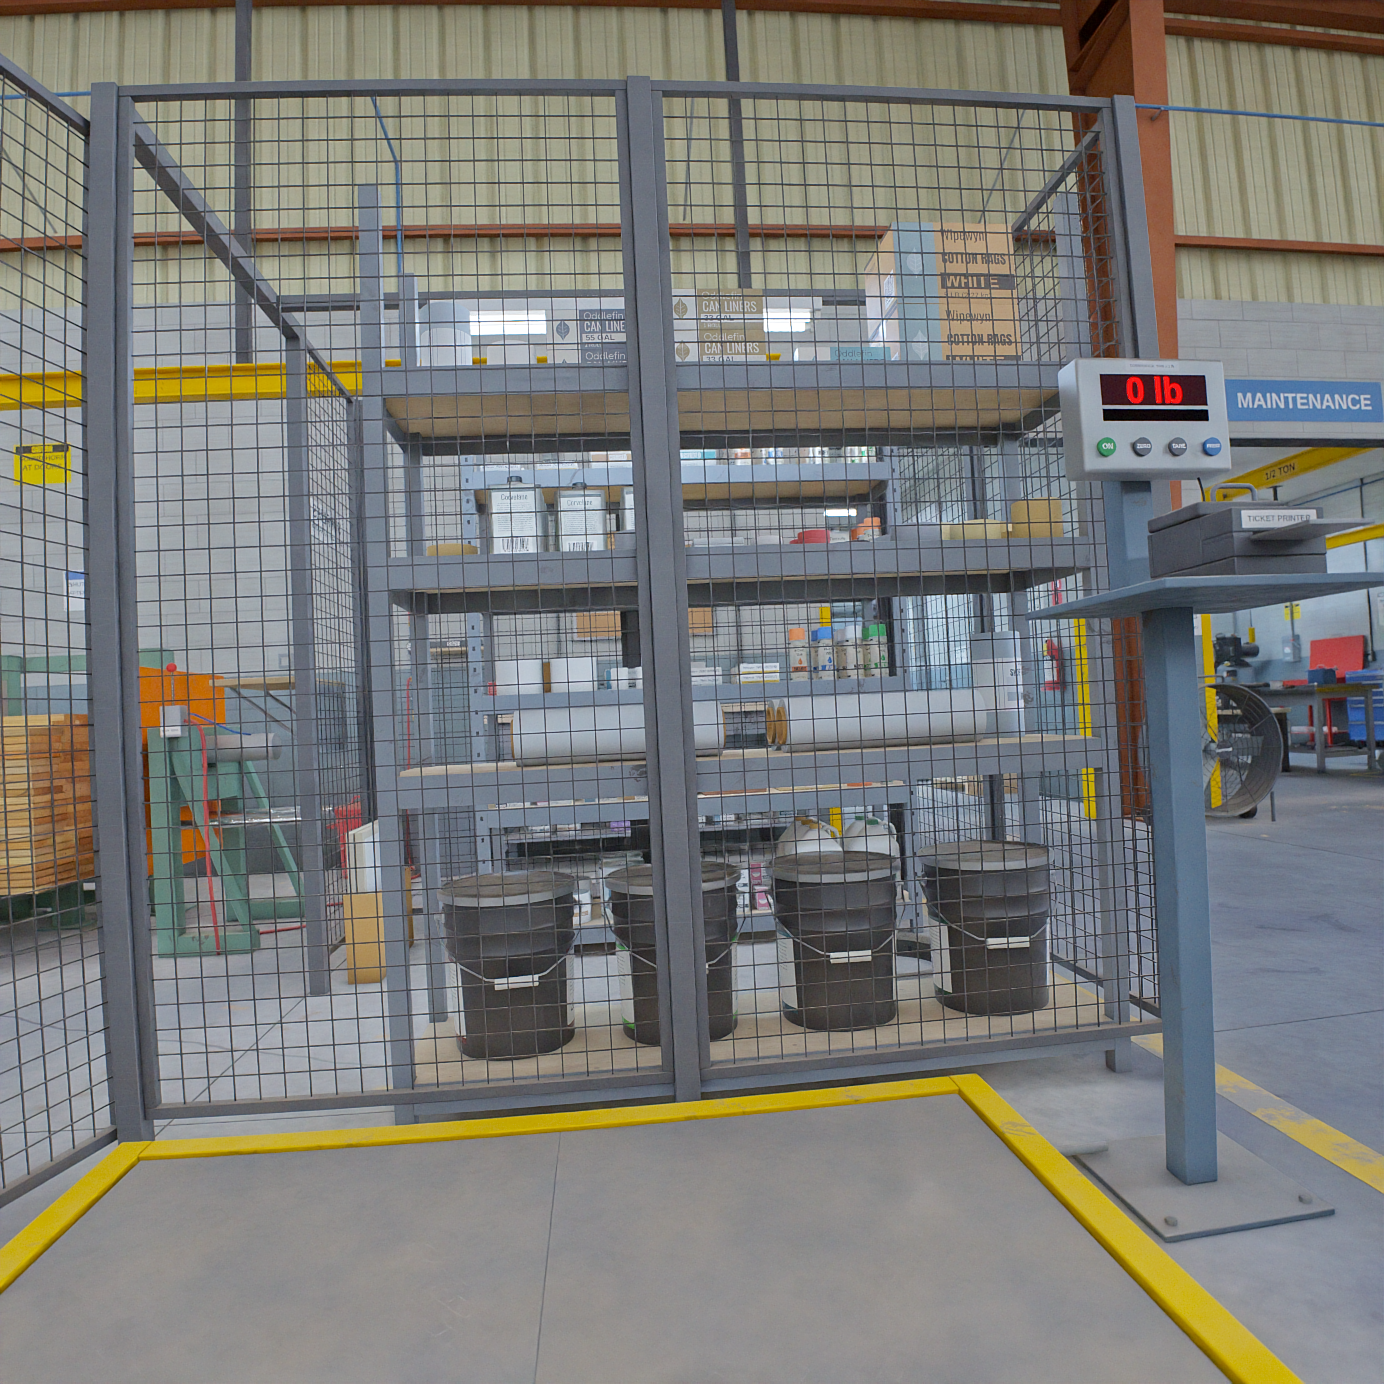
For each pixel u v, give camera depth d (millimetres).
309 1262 1219
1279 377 6092
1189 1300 1033
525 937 1888
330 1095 1720
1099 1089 1846
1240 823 5350
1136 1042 2083
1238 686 5290
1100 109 1930
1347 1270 1191
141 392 4007
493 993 1878
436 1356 1021
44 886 3220
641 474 1800
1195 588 1193
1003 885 1985
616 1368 992
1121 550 1554
